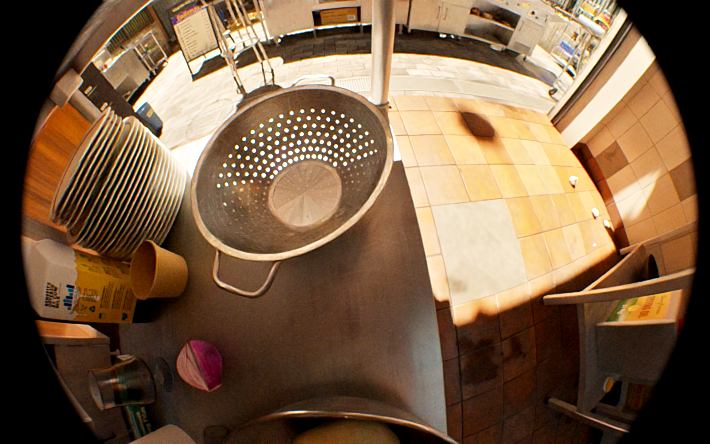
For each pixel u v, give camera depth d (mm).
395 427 177
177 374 195
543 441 337
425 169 848
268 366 216
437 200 794
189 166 342
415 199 797
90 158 99
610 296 277
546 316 594
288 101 237
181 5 750
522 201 788
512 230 738
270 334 232
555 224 742
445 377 554
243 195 250
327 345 228
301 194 282
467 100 1050
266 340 229
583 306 386
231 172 237
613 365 214
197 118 1092
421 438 154
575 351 502
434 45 1402
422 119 965
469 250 716
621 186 605
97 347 336
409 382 207
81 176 91
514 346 567
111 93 498
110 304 143
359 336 232
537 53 1830
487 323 613
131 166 175
